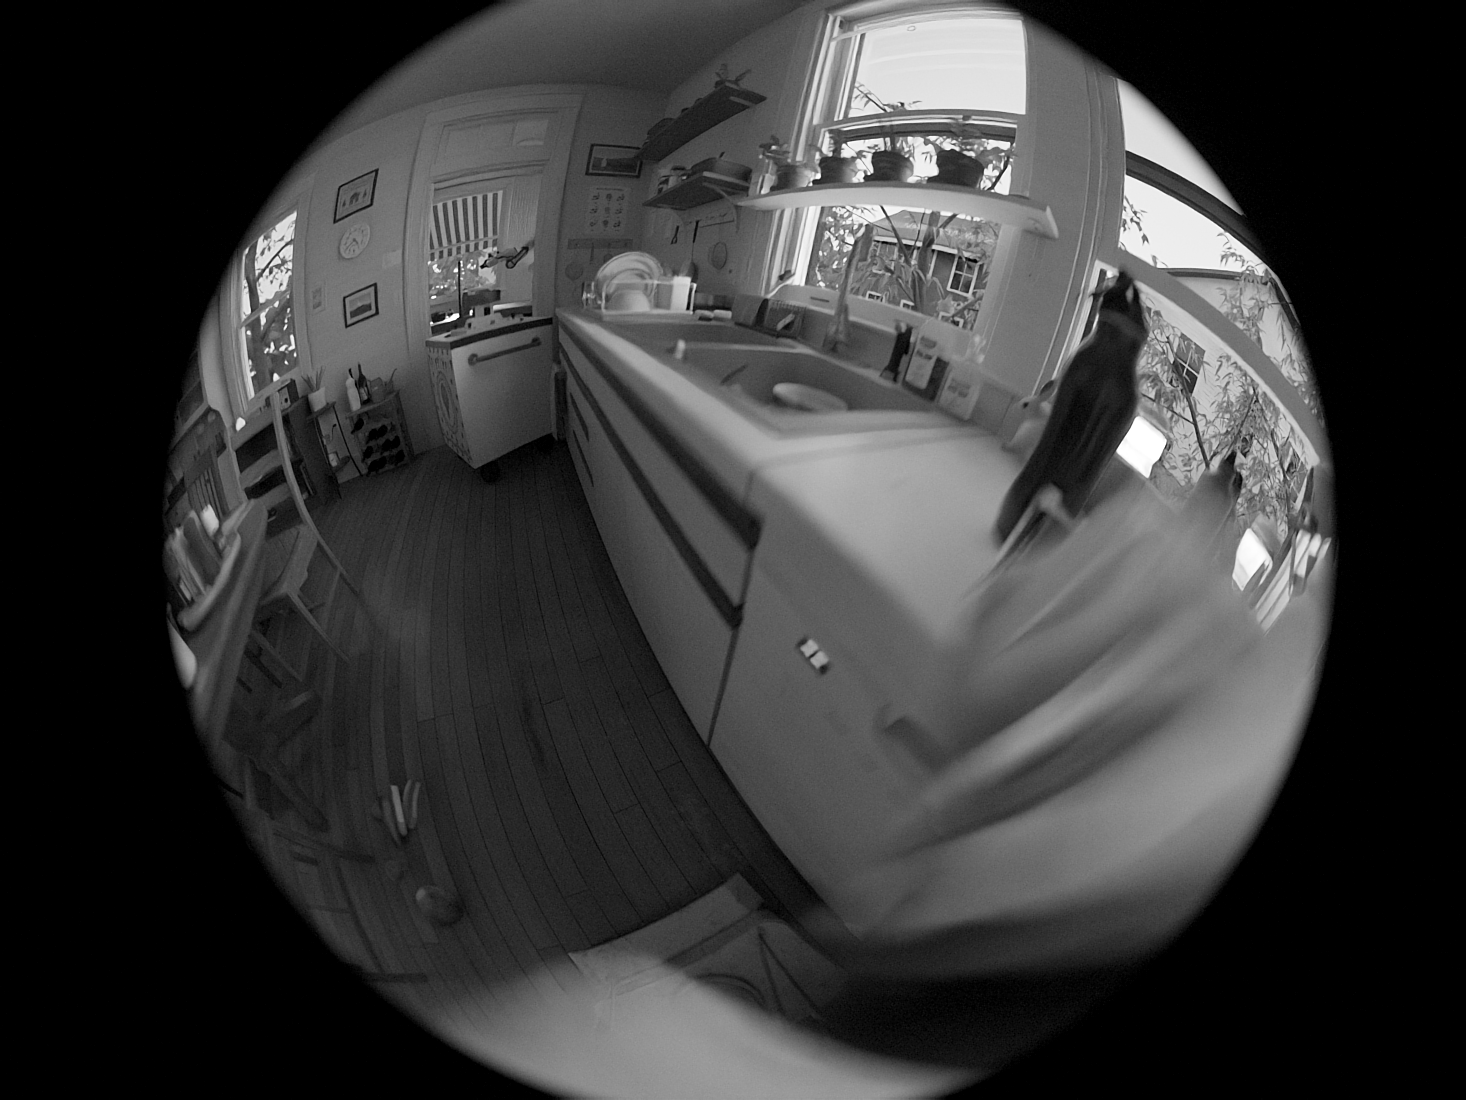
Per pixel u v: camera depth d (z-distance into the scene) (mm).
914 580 187
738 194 953
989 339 539
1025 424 439
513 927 303
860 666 237
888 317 767
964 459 380
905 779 205
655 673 1026
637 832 640
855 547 201
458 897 294
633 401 510
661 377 404
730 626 416
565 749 767
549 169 1044
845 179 539
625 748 819
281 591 316
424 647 832
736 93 544
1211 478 138
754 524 310
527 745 738
